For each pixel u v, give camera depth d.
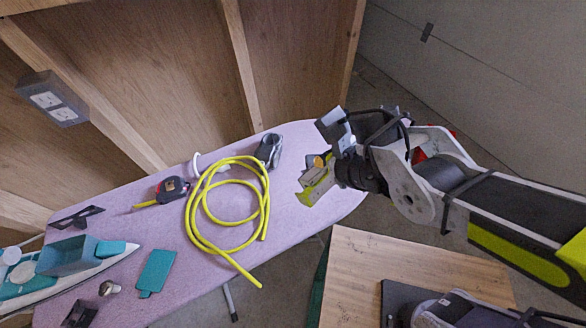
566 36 1.140
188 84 0.693
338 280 0.440
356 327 0.396
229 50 0.657
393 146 0.248
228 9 0.520
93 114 0.546
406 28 1.920
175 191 0.551
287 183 0.591
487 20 1.403
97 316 0.425
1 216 0.625
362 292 0.427
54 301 0.441
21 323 1.100
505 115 1.518
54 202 0.771
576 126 1.235
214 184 0.579
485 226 0.159
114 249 0.457
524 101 1.397
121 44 0.542
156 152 0.822
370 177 0.272
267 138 0.626
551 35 1.185
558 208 0.152
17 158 0.615
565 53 1.166
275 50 0.750
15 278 0.415
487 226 0.158
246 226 0.524
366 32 2.345
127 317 0.424
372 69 2.402
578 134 1.240
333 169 0.354
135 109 0.672
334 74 0.928
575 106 1.208
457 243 1.329
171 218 0.539
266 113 0.943
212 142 0.918
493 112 1.577
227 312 1.147
